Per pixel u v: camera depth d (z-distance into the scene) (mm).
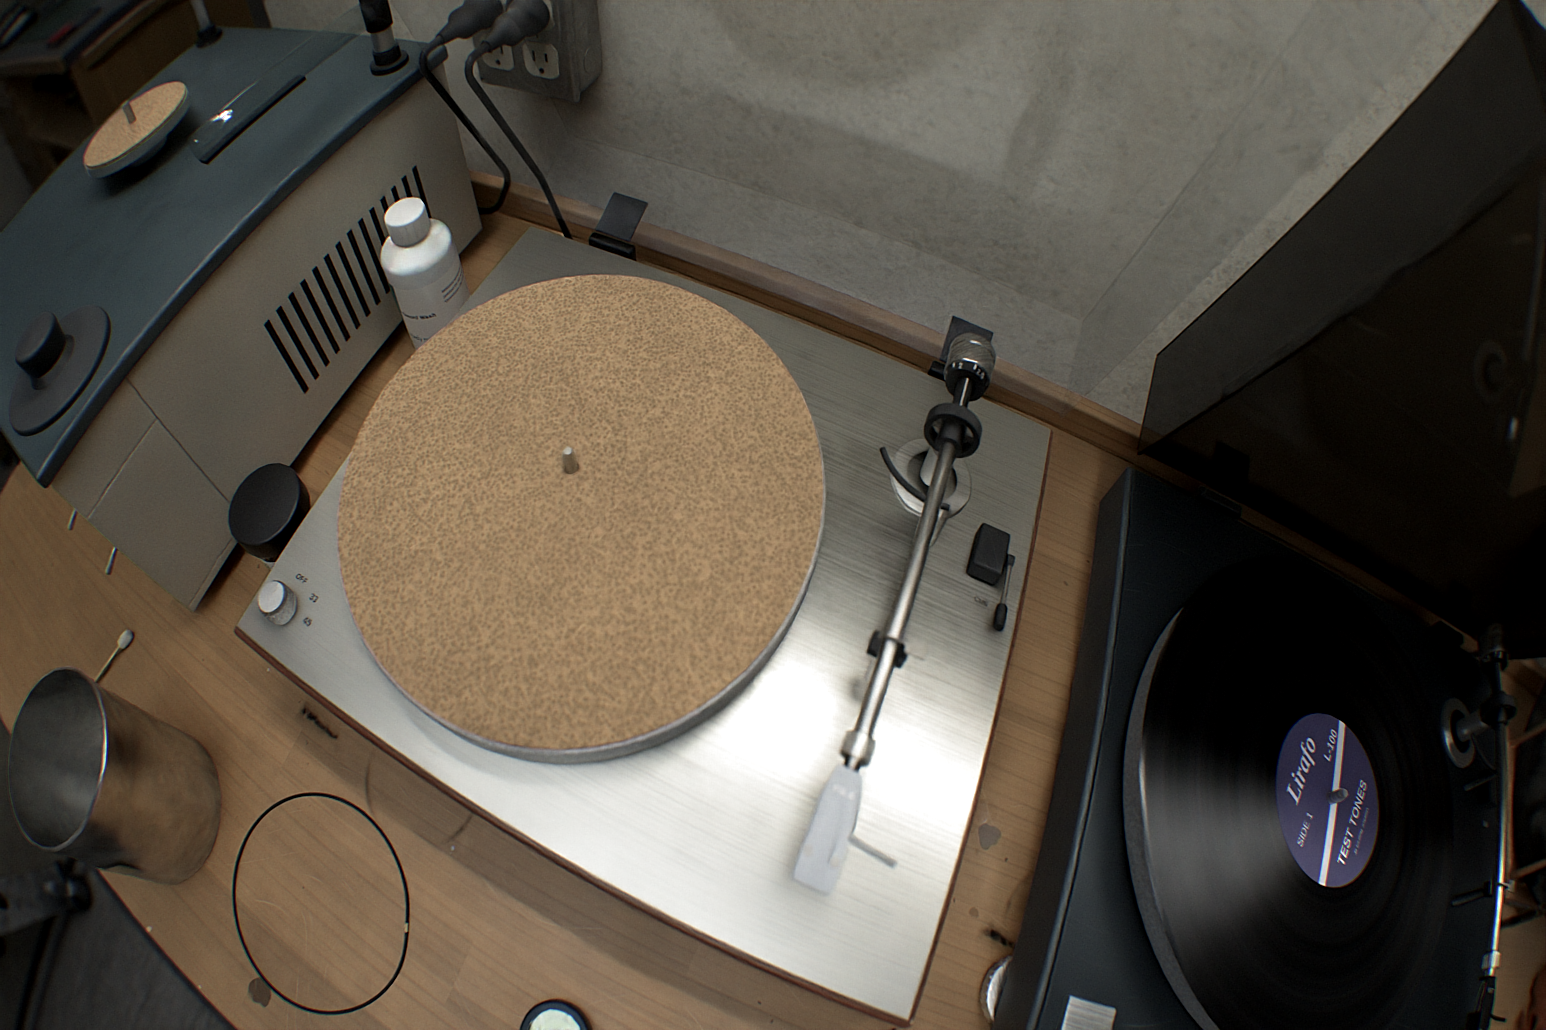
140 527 337
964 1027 335
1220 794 310
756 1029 332
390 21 408
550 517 368
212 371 365
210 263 333
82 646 388
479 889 356
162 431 338
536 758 318
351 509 360
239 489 394
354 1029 305
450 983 328
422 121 469
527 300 444
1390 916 268
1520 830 345
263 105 348
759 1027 332
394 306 523
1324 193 340
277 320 407
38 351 256
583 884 364
